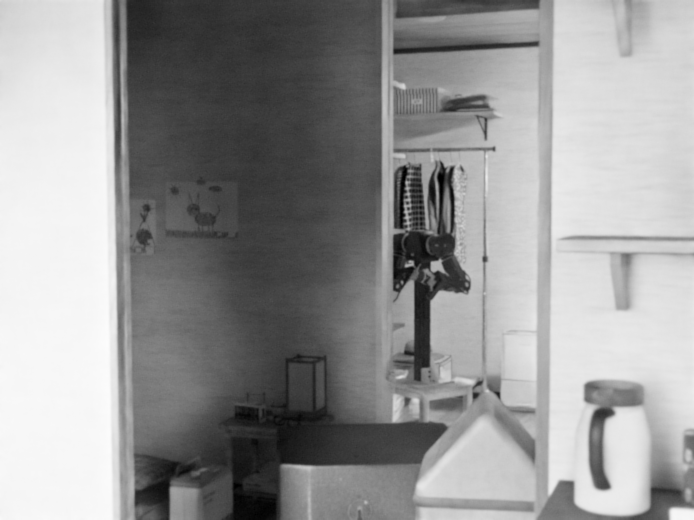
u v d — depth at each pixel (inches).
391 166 180.76
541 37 74.23
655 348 72.97
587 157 73.78
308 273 182.57
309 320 183.07
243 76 184.59
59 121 90.32
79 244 90.39
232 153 186.29
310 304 182.81
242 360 188.19
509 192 272.39
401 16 175.16
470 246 276.96
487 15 227.82
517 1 168.31
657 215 72.36
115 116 88.74
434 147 278.72
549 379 75.58
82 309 90.70
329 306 181.57
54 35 89.95
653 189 72.35
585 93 73.56
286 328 184.72
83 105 89.36
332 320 181.54
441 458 106.23
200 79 187.61
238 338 188.19
